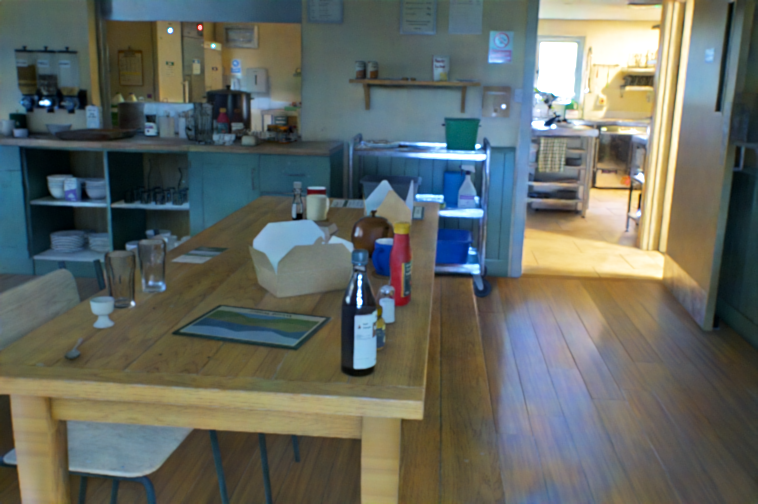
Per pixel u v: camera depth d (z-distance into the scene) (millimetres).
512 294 4634
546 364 3481
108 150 4532
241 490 2343
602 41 9789
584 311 4319
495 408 2990
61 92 5034
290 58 10189
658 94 5734
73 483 2358
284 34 10124
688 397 3143
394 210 2560
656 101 5748
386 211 2559
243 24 10142
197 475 2425
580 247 6055
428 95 4839
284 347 1483
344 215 2999
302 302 1804
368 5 4746
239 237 2529
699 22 4405
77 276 4765
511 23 4696
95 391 1306
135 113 5360
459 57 4769
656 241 5980
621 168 9463
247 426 1394
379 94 4865
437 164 4927
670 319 4209
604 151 9429
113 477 1598
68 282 1931
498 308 4333
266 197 3408
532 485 2417
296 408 1280
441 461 1671
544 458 2594
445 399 1999
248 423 1393
